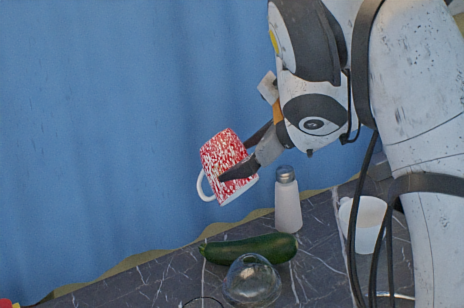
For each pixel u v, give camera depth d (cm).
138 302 163.4
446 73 82.7
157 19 159.6
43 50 152.9
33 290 165.8
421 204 85.1
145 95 163.2
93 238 168.4
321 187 187.5
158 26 160.1
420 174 83.8
